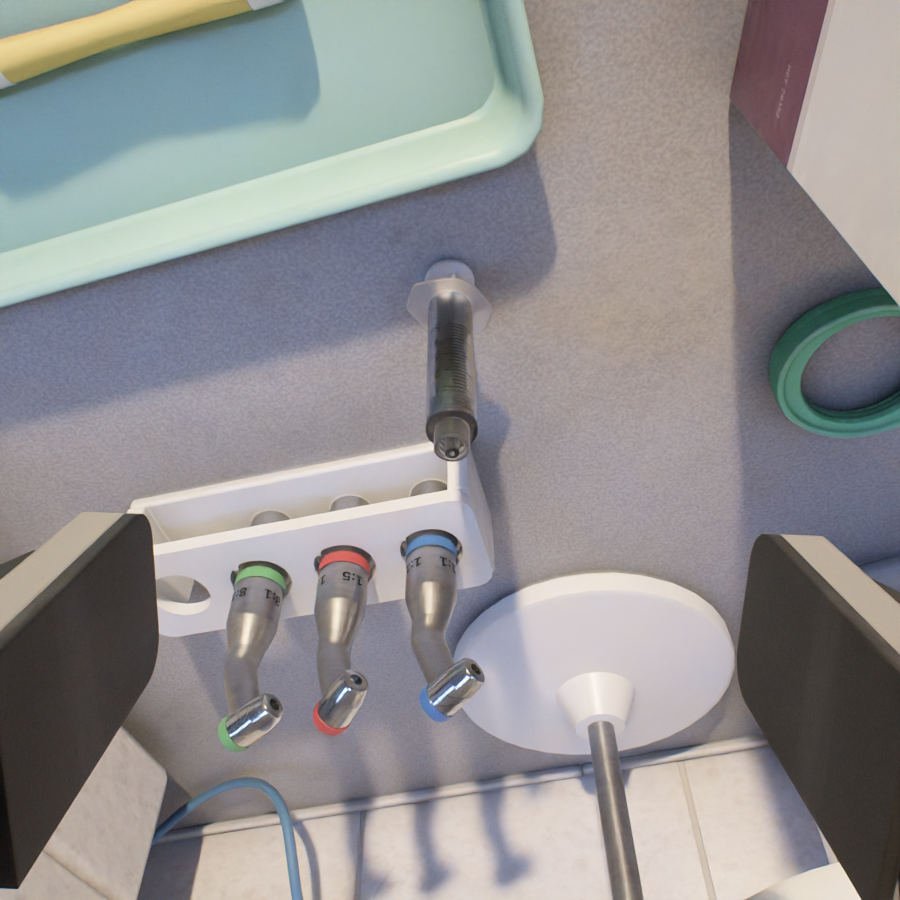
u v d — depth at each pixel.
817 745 0.085
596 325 0.314
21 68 0.242
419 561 0.320
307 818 0.541
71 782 0.083
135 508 0.363
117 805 0.438
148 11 0.233
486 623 0.407
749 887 0.440
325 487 0.357
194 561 0.339
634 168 0.276
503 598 0.413
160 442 0.348
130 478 0.361
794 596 0.091
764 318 0.312
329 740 0.493
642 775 0.501
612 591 0.389
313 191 0.266
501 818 0.507
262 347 0.319
